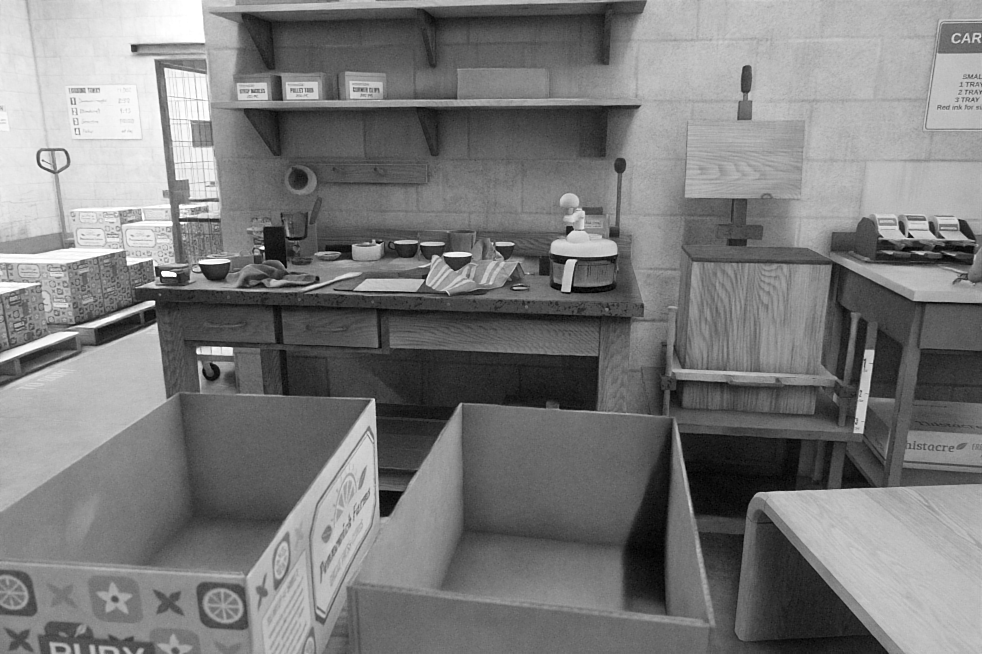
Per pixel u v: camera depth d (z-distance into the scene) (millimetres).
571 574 909
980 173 2463
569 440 950
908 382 1989
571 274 1986
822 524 1597
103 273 4915
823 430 2073
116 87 8202
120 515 869
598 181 2655
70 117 8373
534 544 978
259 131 2635
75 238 5837
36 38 8205
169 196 3661
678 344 2377
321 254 2656
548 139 2643
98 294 4875
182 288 2121
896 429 2026
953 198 2495
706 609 543
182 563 932
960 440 2215
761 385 2089
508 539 990
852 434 2058
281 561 656
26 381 3936
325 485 777
